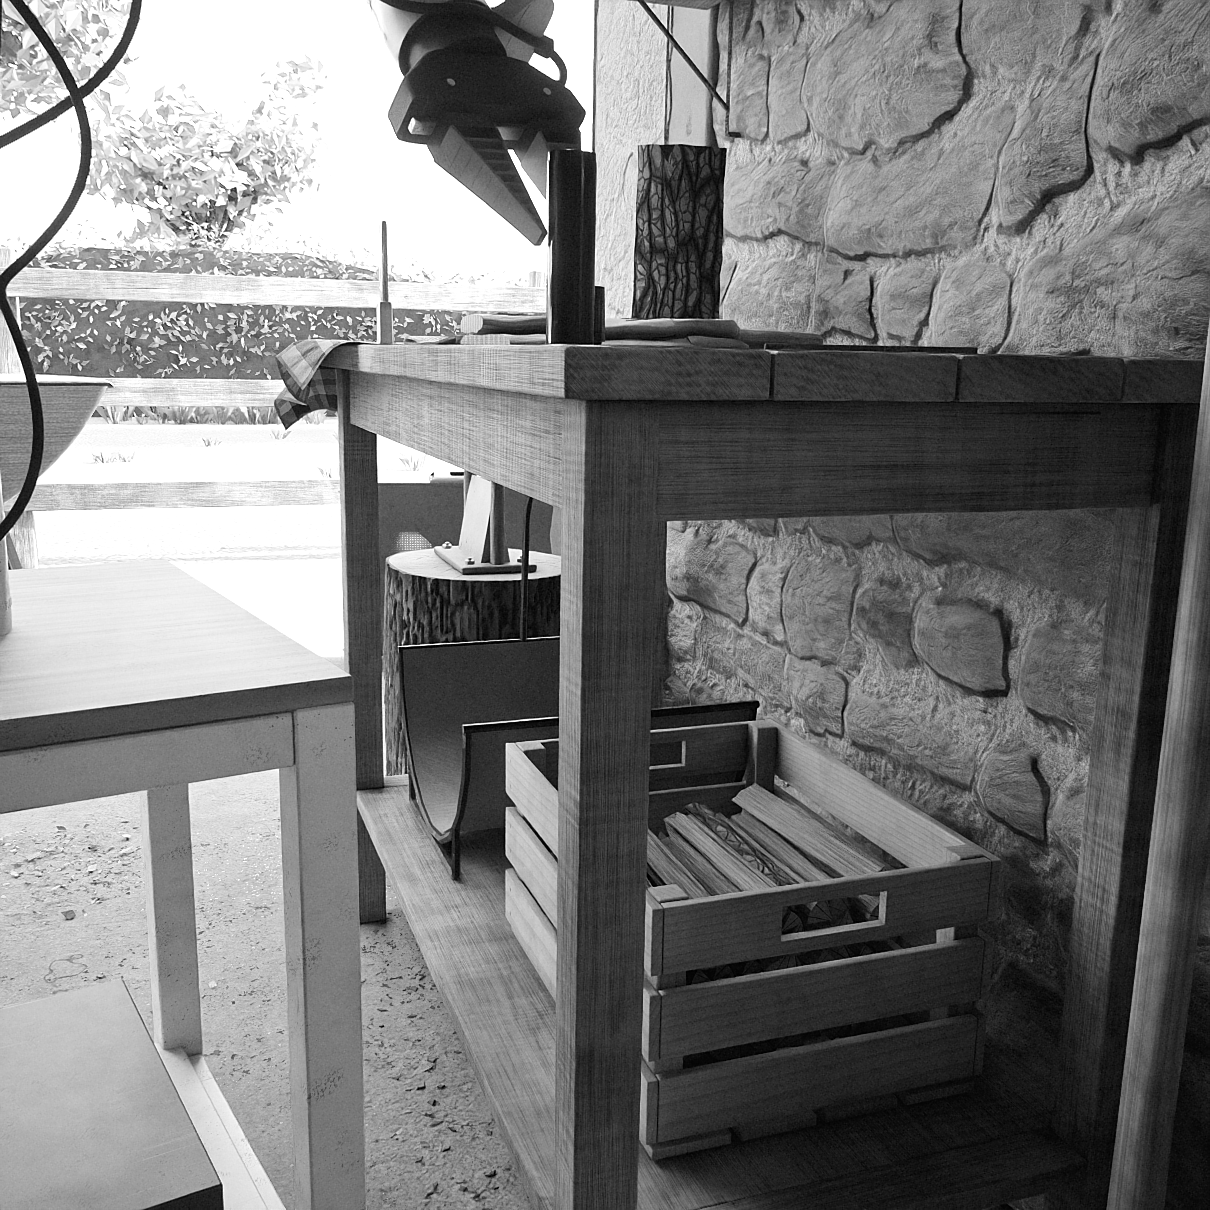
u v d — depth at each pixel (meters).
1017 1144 0.959
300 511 6.141
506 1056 1.065
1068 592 1.084
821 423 0.747
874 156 1.321
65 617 0.865
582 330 0.786
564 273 0.777
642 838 0.751
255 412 12.663
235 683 0.705
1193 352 0.931
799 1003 0.942
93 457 8.325
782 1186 0.905
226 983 1.572
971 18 1.150
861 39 1.321
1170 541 0.846
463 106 0.788
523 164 0.833
